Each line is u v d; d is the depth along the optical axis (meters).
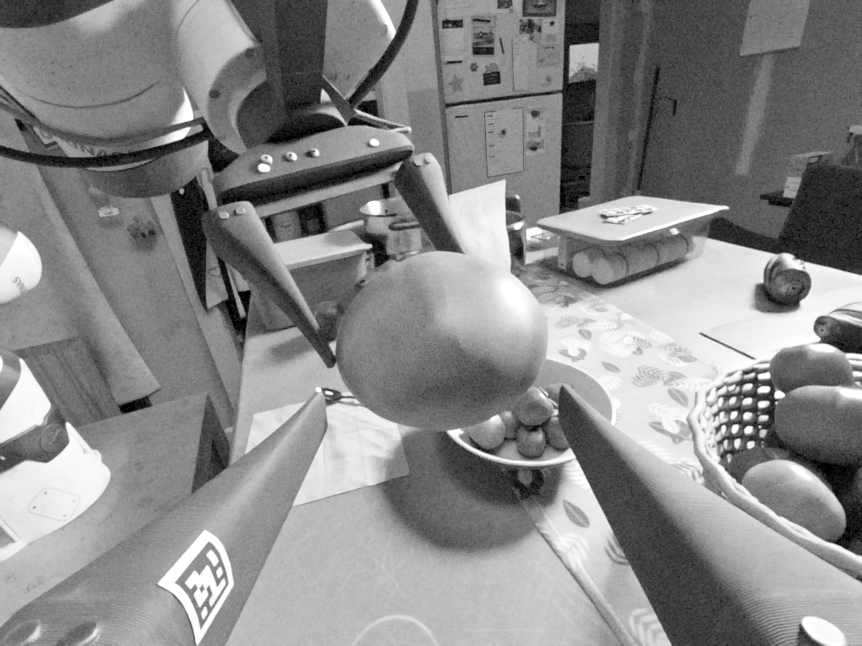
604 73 2.838
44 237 1.373
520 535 0.330
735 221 2.506
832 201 1.403
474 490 0.374
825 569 0.063
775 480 0.257
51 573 0.501
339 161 0.246
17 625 0.060
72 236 1.379
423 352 0.157
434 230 0.265
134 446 0.697
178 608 0.066
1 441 0.510
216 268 1.527
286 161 0.234
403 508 0.365
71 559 0.515
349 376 0.198
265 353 0.650
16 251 0.516
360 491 0.387
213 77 0.232
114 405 1.577
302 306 0.210
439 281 0.174
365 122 2.254
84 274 1.405
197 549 0.075
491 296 0.167
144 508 0.575
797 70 2.043
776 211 2.280
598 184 3.145
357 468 0.411
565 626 0.270
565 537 0.323
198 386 1.709
